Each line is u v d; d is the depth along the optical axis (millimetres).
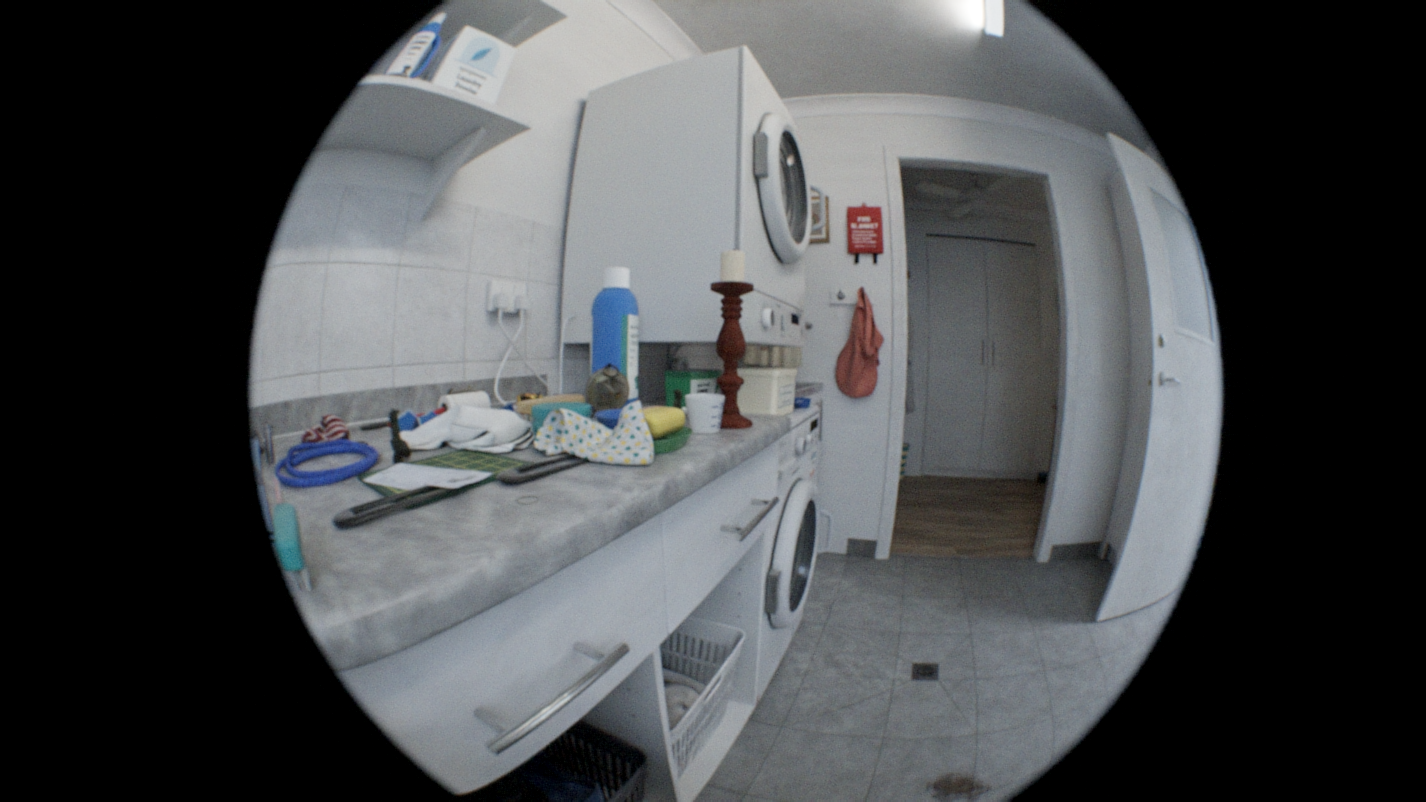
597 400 746
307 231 353
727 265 688
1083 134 1357
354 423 543
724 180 901
